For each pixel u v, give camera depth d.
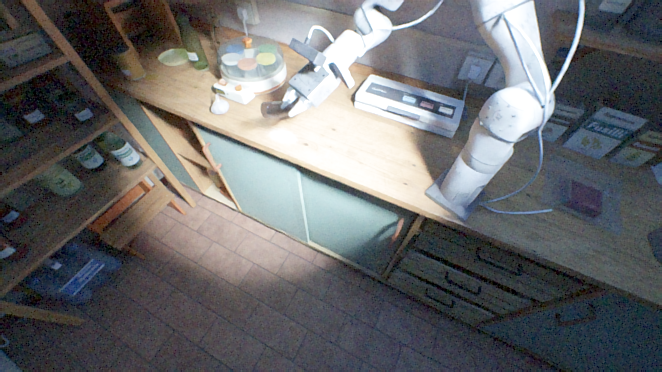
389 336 1.257
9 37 0.752
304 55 0.589
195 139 1.392
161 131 1.209
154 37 1.247
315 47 1.115
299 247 1.521
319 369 1.165
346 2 0.924
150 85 0.999
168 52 1.144
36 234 1.042
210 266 1.433
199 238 1.532
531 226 0.670
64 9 1.003
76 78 1.118
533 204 0.714
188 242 1.514
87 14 0.968
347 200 0.945
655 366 0.798
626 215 0.702
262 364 1.168
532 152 0.842
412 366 1.183
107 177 1.233
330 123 0.895
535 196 0.731
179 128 1.293
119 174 1.247
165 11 1.090
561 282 0.701
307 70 0.668
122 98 1.117
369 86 0.929
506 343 1.252
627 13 0.639
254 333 1.242
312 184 0.975
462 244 0.779
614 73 0.735
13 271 0.949
